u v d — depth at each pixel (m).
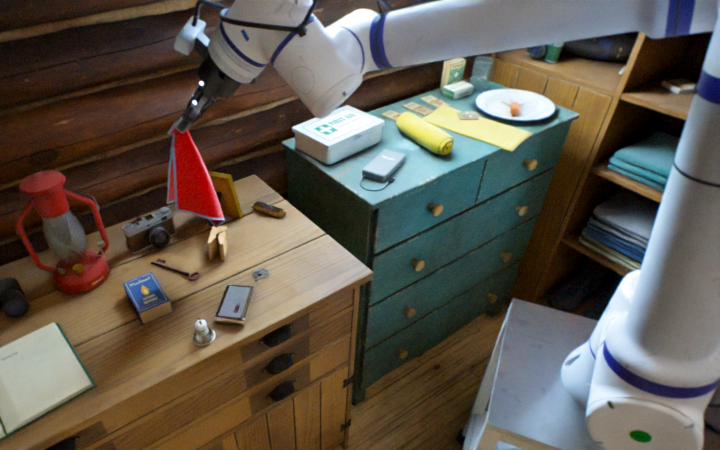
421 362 2.047
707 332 0.665
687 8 0.582
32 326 1.093
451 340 2.130
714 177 0.552
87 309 1.126
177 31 1.210
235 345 1.040
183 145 0.974
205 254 1.260
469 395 1.920
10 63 1.057
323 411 1.502
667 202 0.621
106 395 0.948
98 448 1.014
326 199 1.450
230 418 1.231
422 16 0.765
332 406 1.518
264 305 1.115
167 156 1.387
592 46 1.712
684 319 0.661
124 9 1.149
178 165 0.998
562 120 1.558
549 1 0.661
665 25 0.608
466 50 0.757
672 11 0.591
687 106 1.445
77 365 0.989
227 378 1.134
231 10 0.777
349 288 1.165
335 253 1.244
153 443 1.109
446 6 0.746
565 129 1.601
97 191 1.317
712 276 0.612
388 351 1.762
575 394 1.059
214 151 1.453
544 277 2.058
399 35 0.788
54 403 0.924
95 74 1.158
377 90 1.696
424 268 1.578
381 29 0.804
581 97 1.639
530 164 1.541
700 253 0.603
